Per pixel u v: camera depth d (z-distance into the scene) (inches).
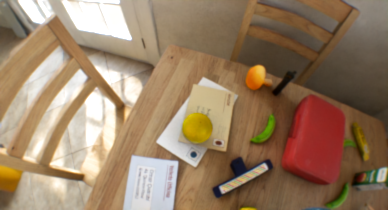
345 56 26.56
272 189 13.66
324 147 12.45
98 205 12.79
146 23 39.55
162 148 15.40
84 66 19.35
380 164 13.90
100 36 52.41
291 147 13.57
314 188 13.45
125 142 15.55
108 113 48.78
